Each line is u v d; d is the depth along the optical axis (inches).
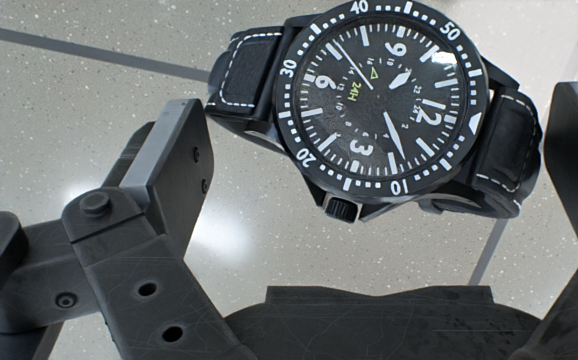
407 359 2.74
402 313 2.97
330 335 2.90
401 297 3.11
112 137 8.93
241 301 10.43
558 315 2.57
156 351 2.63
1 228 3.84
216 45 8.09
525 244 9.40
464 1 7.56
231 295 10.38
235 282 10.22
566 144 4.71
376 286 10.04
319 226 9.50
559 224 9.16
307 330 2.94
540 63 7.90
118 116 8.74
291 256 9.84
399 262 9.75
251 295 10.34
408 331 2.87
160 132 4.78
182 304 2.85
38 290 3.92
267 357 2.83
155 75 8.37
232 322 3.04
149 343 2.67
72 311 4.09
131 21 8.00
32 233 4.09
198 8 7.84
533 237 9.32
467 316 2.91
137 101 8.60
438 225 9.33
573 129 4.54
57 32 8.15
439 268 9.76
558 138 4.91
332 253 9.75
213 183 9.22
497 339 2.78
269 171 9.04
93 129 8.88
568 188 4.69
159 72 8.34
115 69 8.37
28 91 8.64
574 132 4.51
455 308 2.97
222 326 2.71
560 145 4.86
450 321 2.90
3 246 3.68
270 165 8.99
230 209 9.45
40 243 3.99
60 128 8.91
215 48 8.11
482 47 7.85
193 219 5.05
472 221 9.25
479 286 3.12
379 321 2.94
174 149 4.62
